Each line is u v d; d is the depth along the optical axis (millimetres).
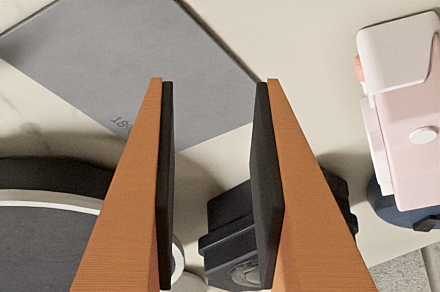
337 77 312
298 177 94
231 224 395
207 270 402
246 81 306
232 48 289
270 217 93
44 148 356
